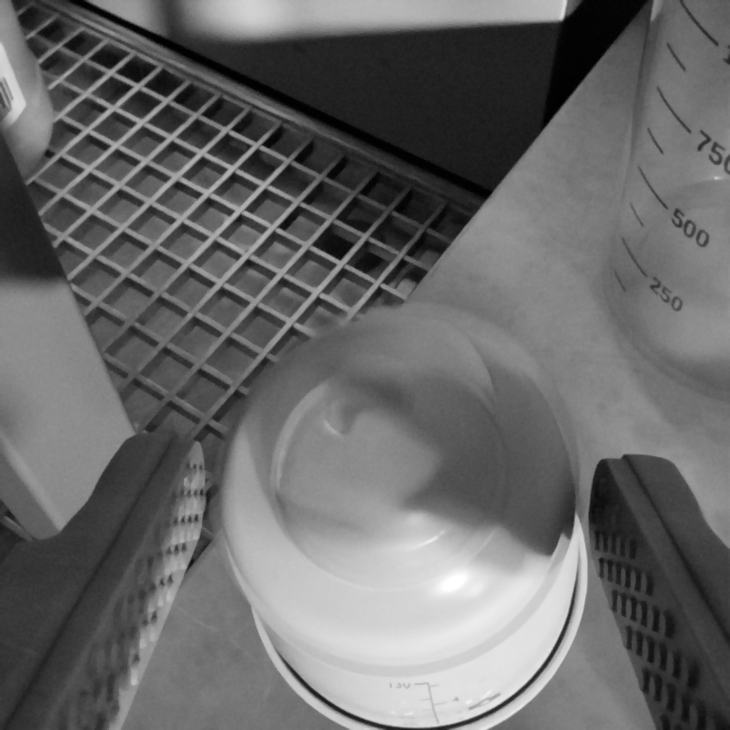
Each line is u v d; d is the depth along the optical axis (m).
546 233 0.338
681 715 0.095
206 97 0.599
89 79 0.622
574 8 0.428
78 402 0.239
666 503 0.121
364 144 0.561
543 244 0.336
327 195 0.595
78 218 0.586
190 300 0.551
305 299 0.550
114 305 0.550
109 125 0.586
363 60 0.521
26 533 0.432
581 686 0.252
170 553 0.121
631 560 0.119
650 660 0.108
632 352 0.310
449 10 0.460
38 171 0.555
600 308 0.320
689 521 0.117
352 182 0.585
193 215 0.539
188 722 0.248
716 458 0.289
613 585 0.127
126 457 0.129
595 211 0.344
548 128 0.368
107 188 0.557
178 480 0.126
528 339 0.313
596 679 0.253
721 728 0.086
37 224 0.195
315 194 0.550
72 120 0.579
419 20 0.476
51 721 0.080
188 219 0.536
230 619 0.263
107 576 0.101
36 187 0.556
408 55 0.498
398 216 0.534
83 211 0.542
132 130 0.572
